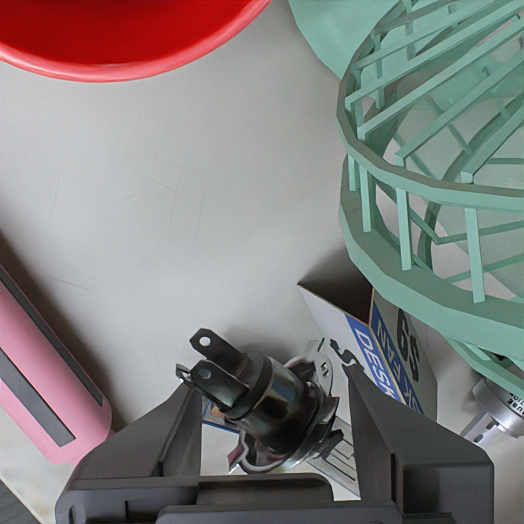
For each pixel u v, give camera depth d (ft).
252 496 0.582
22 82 0.950
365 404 0.742
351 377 0.822
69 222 1.030
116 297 1.083
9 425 1.144
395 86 0.631
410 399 1.044
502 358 1.209
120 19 0.725
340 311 1.015
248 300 1.111
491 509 0.613
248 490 0.591
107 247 1.051
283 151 1.028
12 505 4.690
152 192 1.028
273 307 1.121
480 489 0.610
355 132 0.468
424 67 0.647
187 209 1.043
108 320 1.095
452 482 0.610
